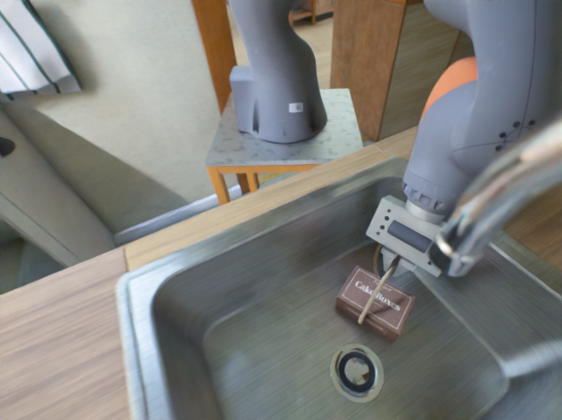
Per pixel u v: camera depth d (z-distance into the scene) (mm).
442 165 357
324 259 600
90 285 401
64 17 900
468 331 502
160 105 1211
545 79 266
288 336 512
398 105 1936
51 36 863
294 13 4052
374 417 425
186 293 443
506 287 415
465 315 506
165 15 1021
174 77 1168
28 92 956
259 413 435
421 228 425
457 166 345
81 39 952
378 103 1901
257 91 709
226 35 1152
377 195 549
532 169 102
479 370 460
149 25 1017
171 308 422
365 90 1963
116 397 307
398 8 1485
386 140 605
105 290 395
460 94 324
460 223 141
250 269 491
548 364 386
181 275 415
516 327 424
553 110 280
